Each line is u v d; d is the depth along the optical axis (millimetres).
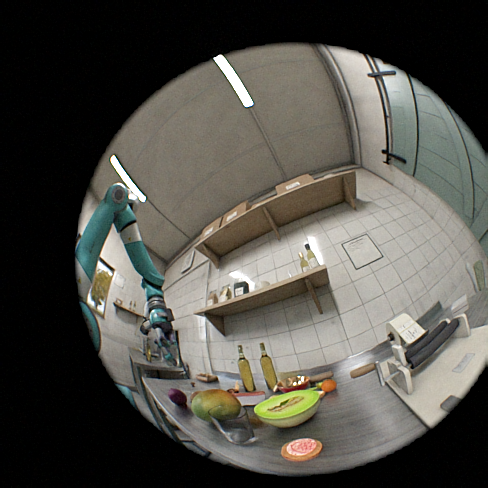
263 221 1045
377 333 519
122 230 96
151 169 615
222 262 1199
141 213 951
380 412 75
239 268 1071
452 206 366
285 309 766
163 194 1015
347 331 587
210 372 624
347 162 1483
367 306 616
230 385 422
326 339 601
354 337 556
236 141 955
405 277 599
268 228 1123
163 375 605
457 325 95
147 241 1377
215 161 1065
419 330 217
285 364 581
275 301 776
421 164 469
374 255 743
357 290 682
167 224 1405
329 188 923
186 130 529
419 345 167
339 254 837
